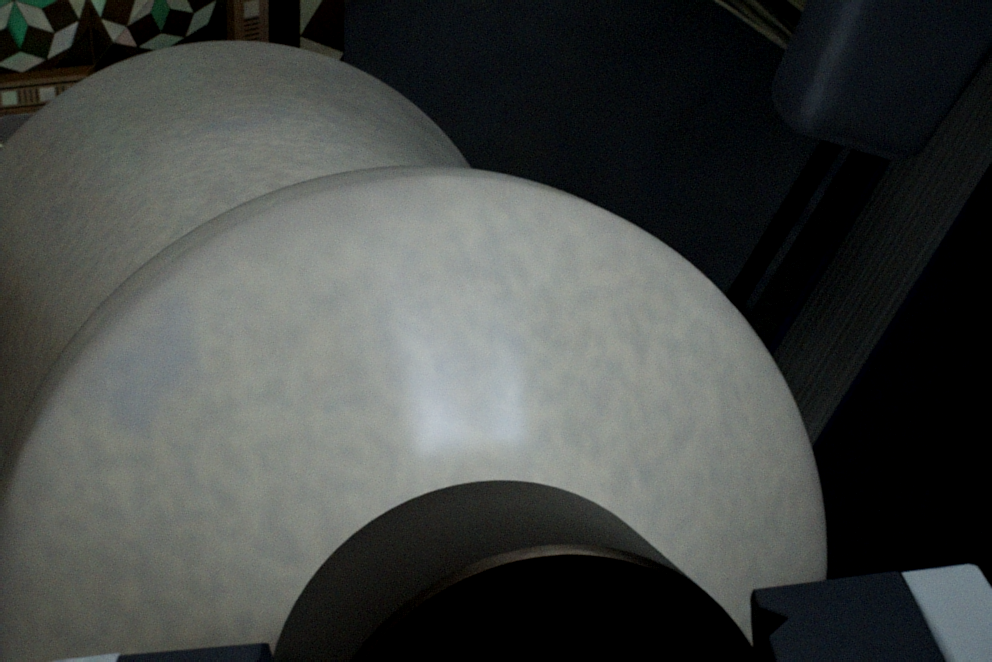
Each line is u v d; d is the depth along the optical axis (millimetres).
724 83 394
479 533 129
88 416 146
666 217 408
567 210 154
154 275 150
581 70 382
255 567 141
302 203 150
